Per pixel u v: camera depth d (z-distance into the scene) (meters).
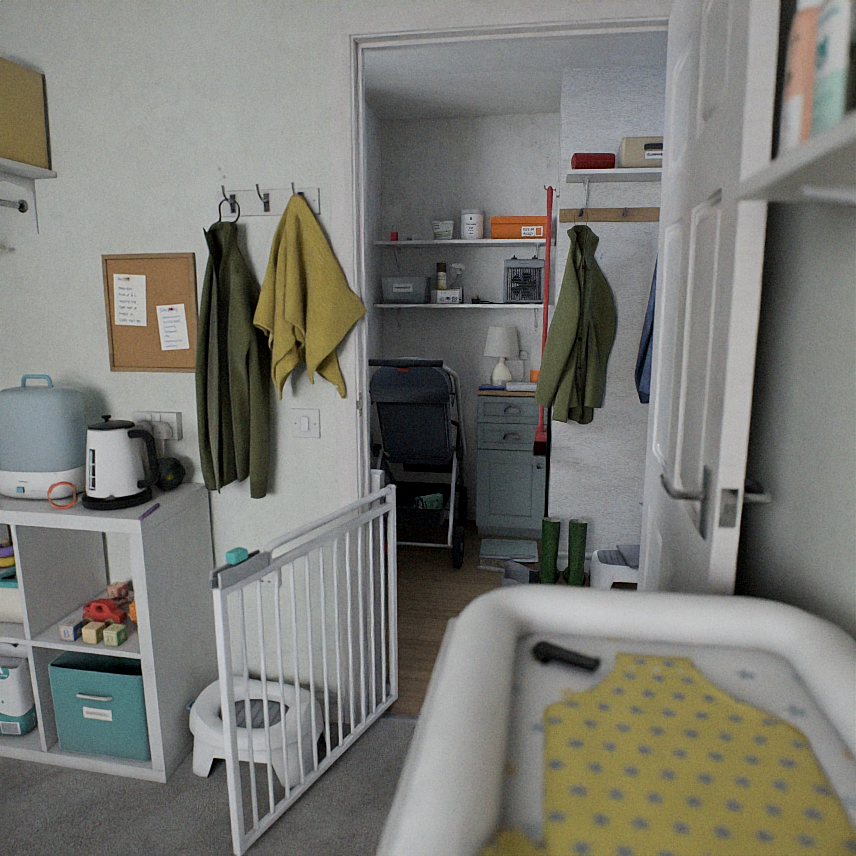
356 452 1.901
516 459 3.590
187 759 1.889
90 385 2.020
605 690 0.674
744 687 0.685
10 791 1.741
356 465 1.908
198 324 1.782
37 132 1.841
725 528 0.945
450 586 3.079
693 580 1.075
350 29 1.691
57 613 1.889
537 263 3.488
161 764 1.781
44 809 1.681
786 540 1.057
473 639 0.704
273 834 1.618
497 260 3.734
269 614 2.057
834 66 0.535
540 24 1.623
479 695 0.604
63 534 1.908
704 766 0.560
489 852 0.437
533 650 0.747
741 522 1.301
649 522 1.677
